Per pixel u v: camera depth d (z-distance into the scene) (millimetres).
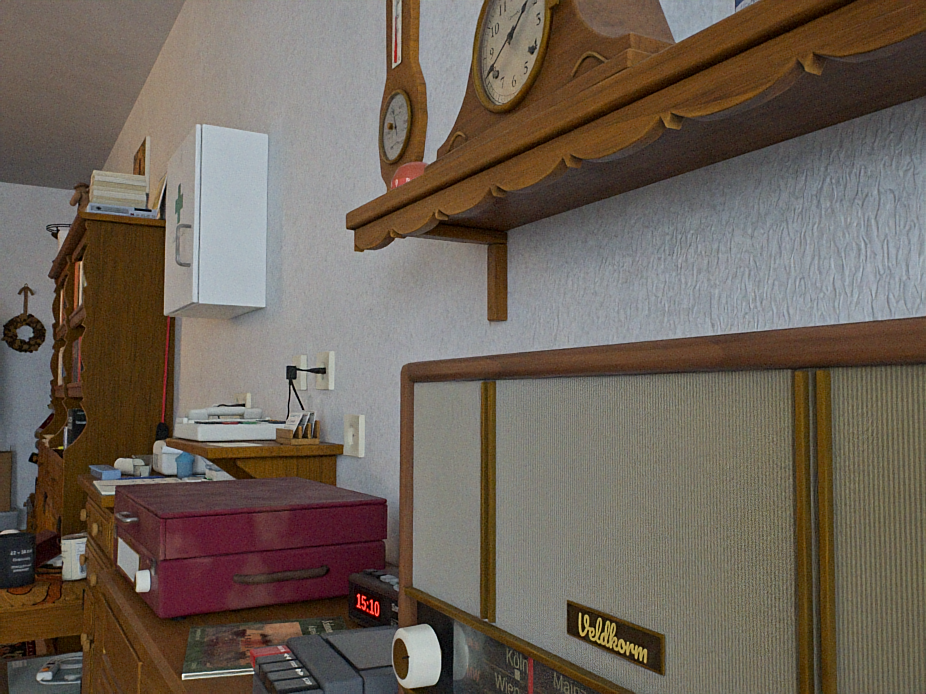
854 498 303
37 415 6073
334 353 1732
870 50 475
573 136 718
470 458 561
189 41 3173
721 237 819
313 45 1908
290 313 1996
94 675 2050
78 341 3551
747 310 788
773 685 333
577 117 698
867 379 300
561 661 455
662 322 887
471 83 948
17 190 6074
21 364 6036
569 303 1031
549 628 473
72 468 3036
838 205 706
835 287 706
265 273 2181
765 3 529
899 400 289
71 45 3682
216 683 820
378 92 1572
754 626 343
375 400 1541
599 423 438
